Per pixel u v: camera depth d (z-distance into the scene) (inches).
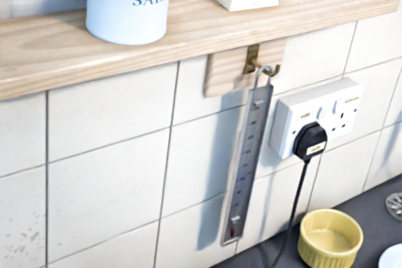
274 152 37.98
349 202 47.59
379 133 45.76
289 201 42.02
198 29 25.07
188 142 32.31
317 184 43.36
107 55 22.07
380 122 45.06
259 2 27.78
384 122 45.53
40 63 20.82
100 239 31.48
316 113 36.31
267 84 31.78
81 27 23.33
